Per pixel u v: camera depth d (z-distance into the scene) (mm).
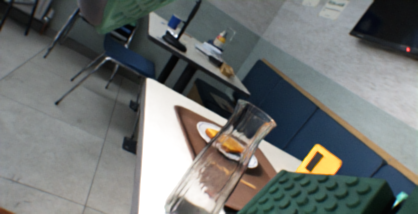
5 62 2372
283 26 3300
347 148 1746
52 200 1521
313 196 82
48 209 1467
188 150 745
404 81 1734
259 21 3600
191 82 3684
